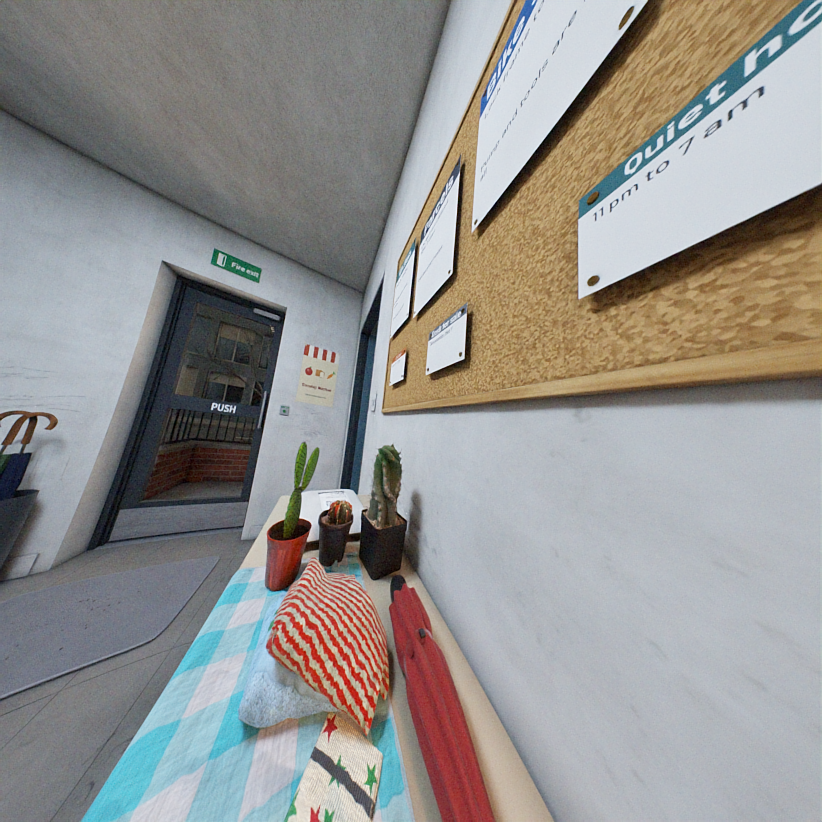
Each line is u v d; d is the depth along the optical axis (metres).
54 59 1.188
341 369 2.257
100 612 1.117
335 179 1.359
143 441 1.689
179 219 1.749
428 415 0.488
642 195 0.171
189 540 1.678
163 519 1.702
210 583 1.312
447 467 0.388
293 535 0.374
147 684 0.872
